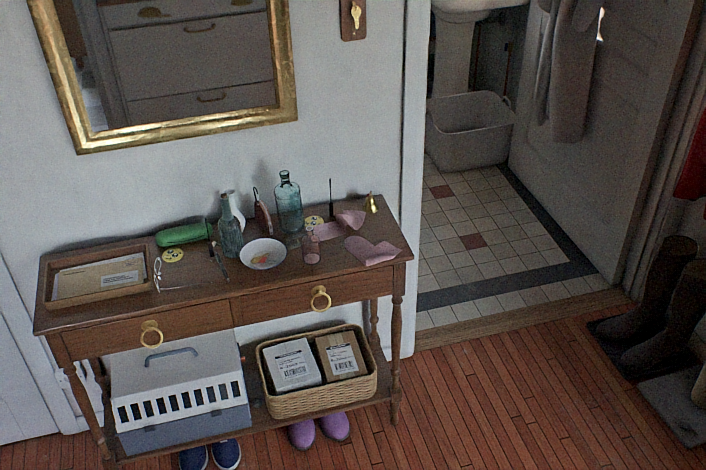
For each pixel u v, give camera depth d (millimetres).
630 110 2607
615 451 2367
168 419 2133
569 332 2778
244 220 2011
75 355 1861
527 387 2579
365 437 2433
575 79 2716
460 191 3510
